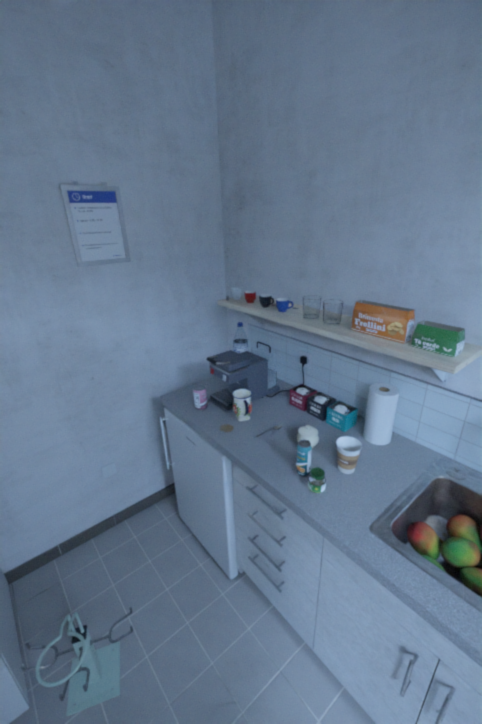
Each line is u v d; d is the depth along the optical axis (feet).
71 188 4.793
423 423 4.456
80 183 4.881
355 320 4.211
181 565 6.177
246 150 5.563
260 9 4.654
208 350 7.263
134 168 5.278
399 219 3.999
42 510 5.958
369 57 3.771
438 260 3.796
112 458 6.545
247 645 5.002
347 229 4.552
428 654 2.950
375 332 4.043
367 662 3.654
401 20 3.450
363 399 5.099
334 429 4.909
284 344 6.117
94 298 5.468
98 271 5.386
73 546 6.531
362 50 3.807
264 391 5.742
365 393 5.040
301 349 5.820
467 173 3.376
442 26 3.214
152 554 6.395
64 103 4.500
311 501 3.694
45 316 5.096
